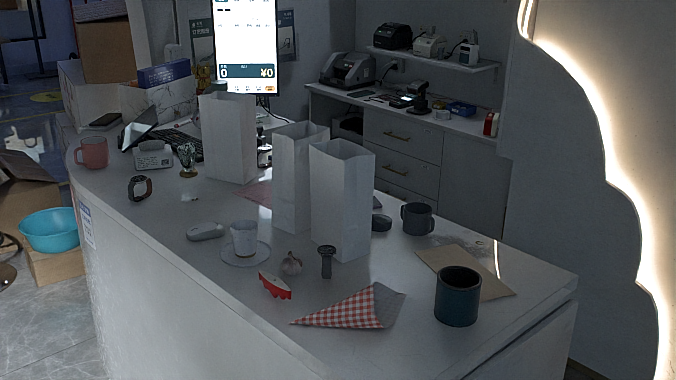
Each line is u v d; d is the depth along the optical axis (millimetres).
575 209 2343
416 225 1720
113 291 2070
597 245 2316
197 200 1929
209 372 1665
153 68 2504
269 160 2252
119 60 3327
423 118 3154
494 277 1536
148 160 2128
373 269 1568
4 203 3318
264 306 1413
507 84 2413
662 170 2129
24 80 6830
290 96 3747
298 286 1491
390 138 3346
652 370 2292
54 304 2973
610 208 2240
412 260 1612
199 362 1697
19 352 2650
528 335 1362
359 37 3929
